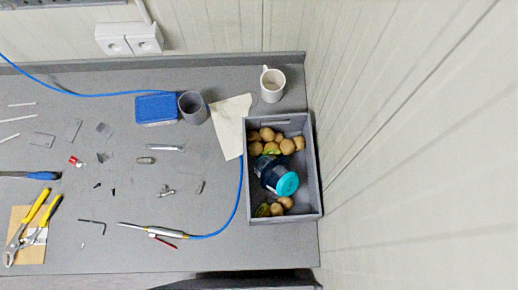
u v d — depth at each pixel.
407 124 0.423
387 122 0.487
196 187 1.133
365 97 0.581
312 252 1.069
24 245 1.067
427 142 0.374
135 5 0.975
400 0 0.428
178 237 1.066
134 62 1.218
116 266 1.060
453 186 0.326
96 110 1.218
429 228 0.375
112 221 1.102
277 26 1.088
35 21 1.019
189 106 1.213
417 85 0.392
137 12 1.003
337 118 0.786
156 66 1.249
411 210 0.419
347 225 0.727
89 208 1.115
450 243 0.334
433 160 0.362
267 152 1.105
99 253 1.072
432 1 0.351
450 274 0.335
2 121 1.203
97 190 1.132
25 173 1.138
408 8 0.407
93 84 1.249
